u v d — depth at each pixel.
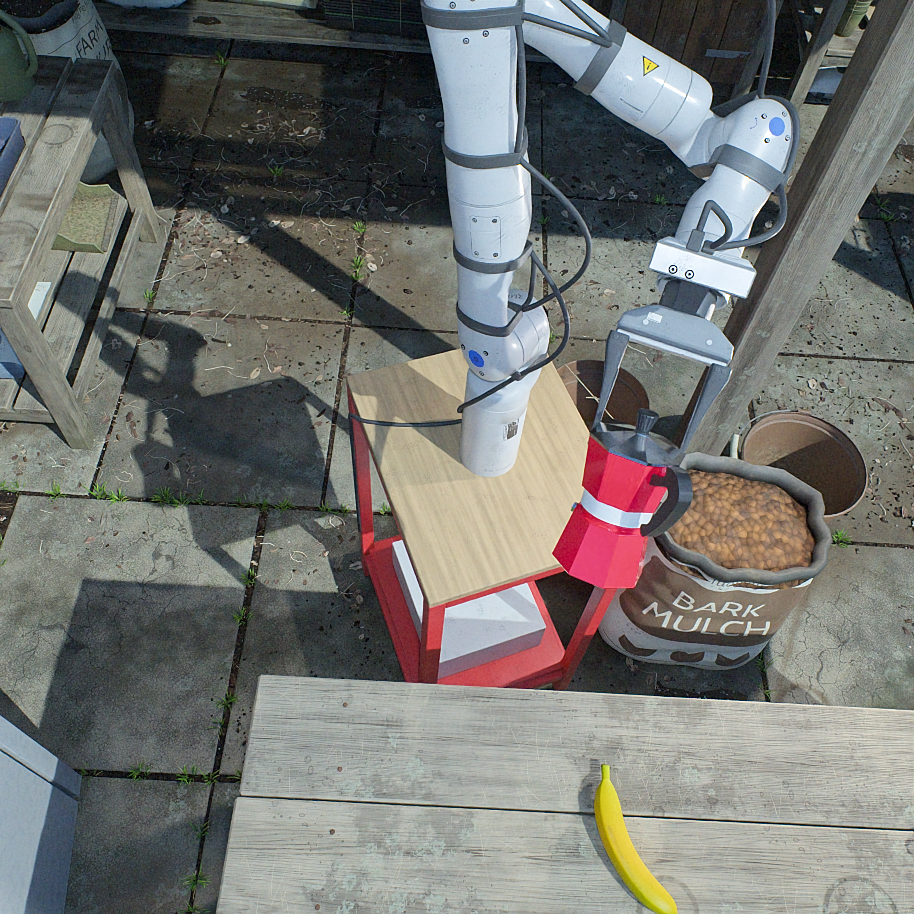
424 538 1.275
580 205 2.810
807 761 1.103
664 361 2.469
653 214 2.807
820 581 2.117
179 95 2.996
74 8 2.368
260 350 2.408
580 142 2.985
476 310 1.038
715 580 1.614
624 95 0.837
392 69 3.145
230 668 1.917
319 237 2.660
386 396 1.412
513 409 1.198
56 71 2.128
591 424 2.077
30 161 1.948
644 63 0.824
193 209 2.696
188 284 2.526
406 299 2.543
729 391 1.702
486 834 1.034
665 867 1.026
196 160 2.818
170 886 1.677
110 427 2.247
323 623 1.985
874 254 2.762
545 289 2.591
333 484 2.188
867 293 2.665
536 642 1.800
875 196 2.927
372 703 1.111
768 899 1.014
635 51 0.825
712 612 1.714
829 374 2.479
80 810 1.741
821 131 1.278
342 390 2.350
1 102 2.055
